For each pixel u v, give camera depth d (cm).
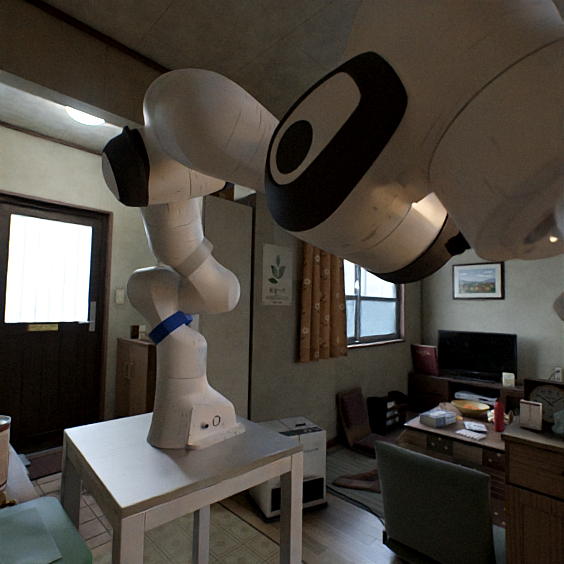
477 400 340.8
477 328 377.0
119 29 159.0
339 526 180.6
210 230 206.5
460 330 388.8
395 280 29.8
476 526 125.4
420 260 26.5
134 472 61.4
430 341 411.2
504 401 322.8
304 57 174.5
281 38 162.4
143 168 47.1
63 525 36.2
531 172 12.6
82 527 175.7
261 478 68.2
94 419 286.8
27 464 119.2
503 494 185.6
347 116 17.9
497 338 346.4
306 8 145.8
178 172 50.6
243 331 222.8
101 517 184.2
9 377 250.2
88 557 31.8
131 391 266.5
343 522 184.0
